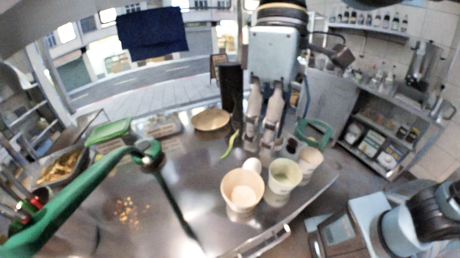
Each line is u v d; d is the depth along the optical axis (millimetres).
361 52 1117
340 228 420
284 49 111
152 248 169
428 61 419
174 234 195
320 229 565
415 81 563
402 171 691
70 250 94
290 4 96
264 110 233
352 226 358
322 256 487
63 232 95
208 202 251
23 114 702
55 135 1276
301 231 778
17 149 491
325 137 656
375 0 63
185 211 234
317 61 1324
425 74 472
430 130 610
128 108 2737
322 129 1517
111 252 146
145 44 340
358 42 1101
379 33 827
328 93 1307
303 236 745
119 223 196
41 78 1003
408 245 139
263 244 740
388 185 819
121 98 3443
